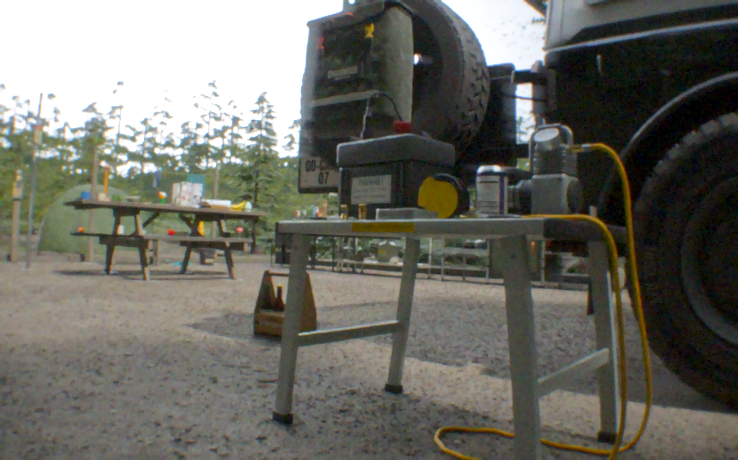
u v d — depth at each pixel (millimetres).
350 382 1596
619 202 1616
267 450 1020
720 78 1279
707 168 1254
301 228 1161
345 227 1065
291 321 1185
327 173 2485
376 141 1253
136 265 7158
